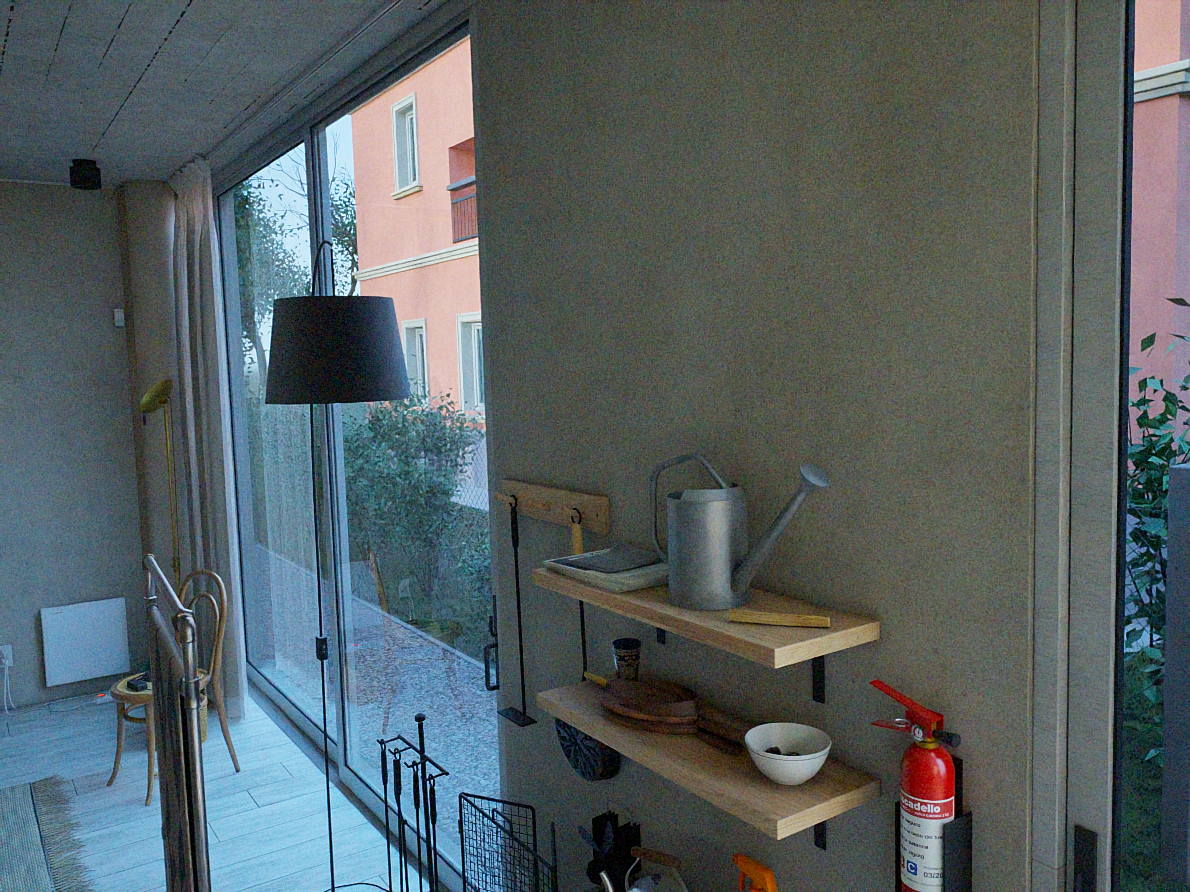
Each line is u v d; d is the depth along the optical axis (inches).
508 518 106.76
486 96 103.86
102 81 137.47
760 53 69.73
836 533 67.08
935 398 59.56
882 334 62.55
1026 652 55.70
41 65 129.19
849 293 64.56
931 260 59.06
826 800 62.47
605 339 88.64
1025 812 56.52
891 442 62.59
